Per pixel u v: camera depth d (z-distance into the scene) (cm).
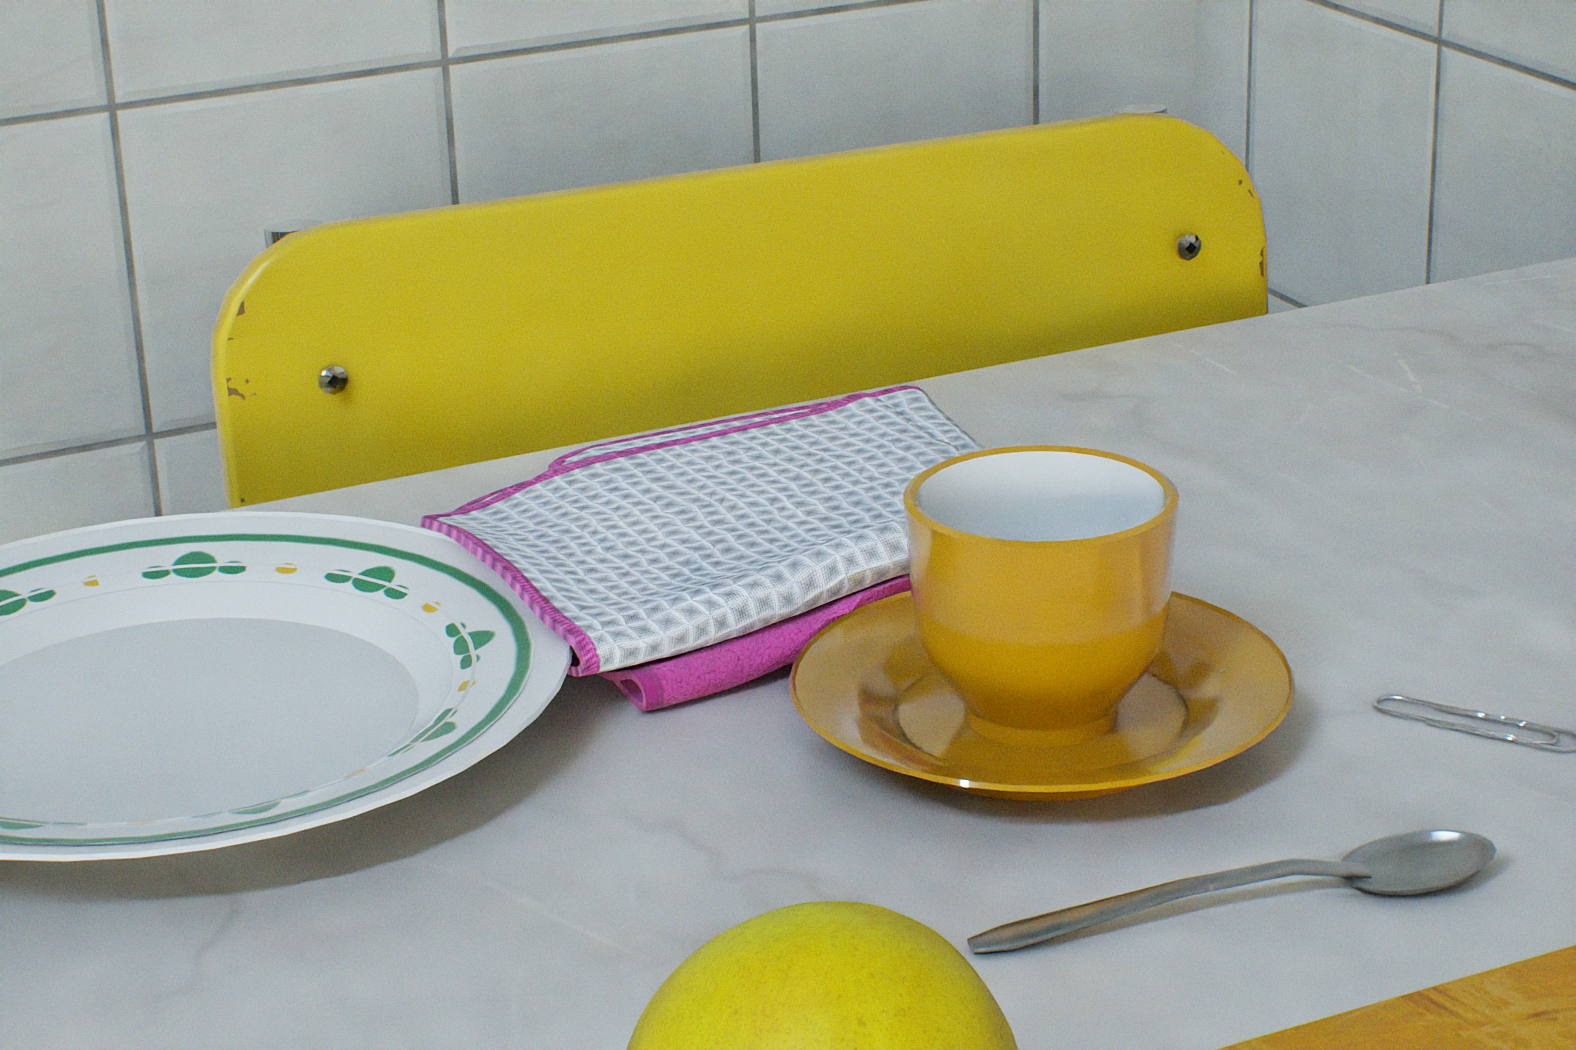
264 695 74.6
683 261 100.9
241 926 65.3
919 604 70.4
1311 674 75.1
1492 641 76.5
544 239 99.0
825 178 102.0
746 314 102.2
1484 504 84.7
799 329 103.1
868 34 147.8
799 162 101.8
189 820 66.7
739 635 75.2
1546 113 131.3
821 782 70.6
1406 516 84.1
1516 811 68.3
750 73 145.8
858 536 76.2
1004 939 63.2
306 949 64.3
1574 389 92.8
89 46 132.3
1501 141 134.5
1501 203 135.3
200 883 67.1
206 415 140.1
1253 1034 60.1
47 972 63.8
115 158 134.4
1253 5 150.2
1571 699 73.3
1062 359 96.7
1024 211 105.0
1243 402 92.7
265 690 74.9
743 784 70.6
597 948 64.0
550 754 72.3
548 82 141.7
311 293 96.6
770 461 84.3
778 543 78.9
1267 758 71.0
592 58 142.2
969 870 66.5
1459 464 87.5
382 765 68.8
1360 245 145.7
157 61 133.8
